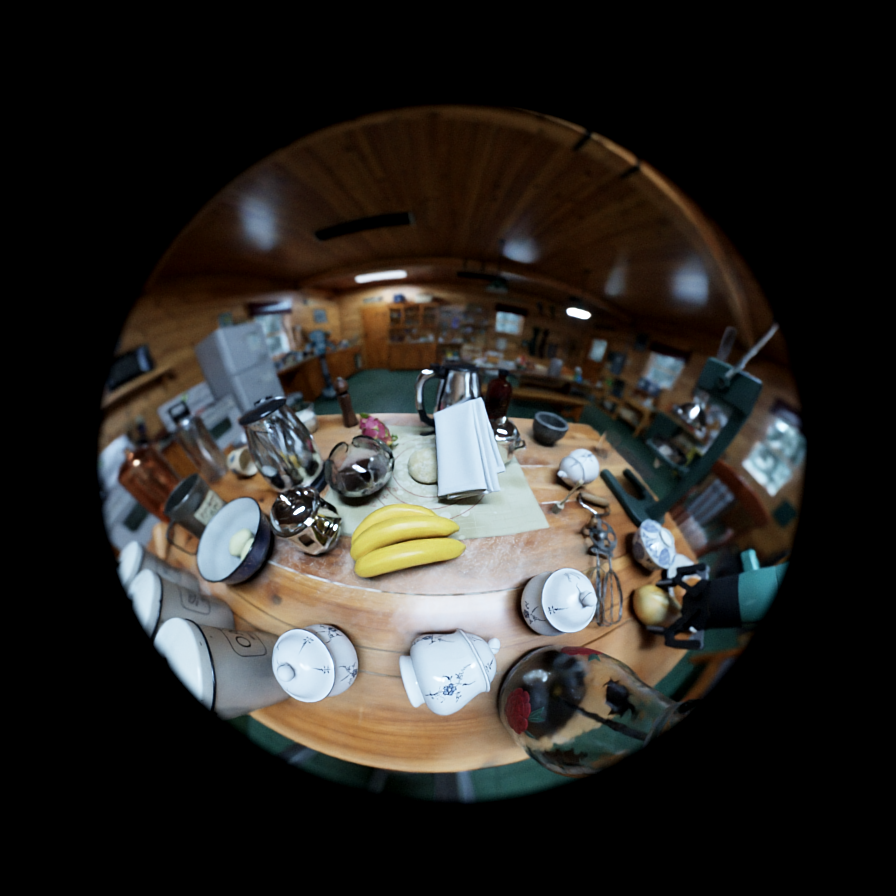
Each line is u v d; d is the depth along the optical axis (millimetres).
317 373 2837
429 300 3605
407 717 65
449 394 424
